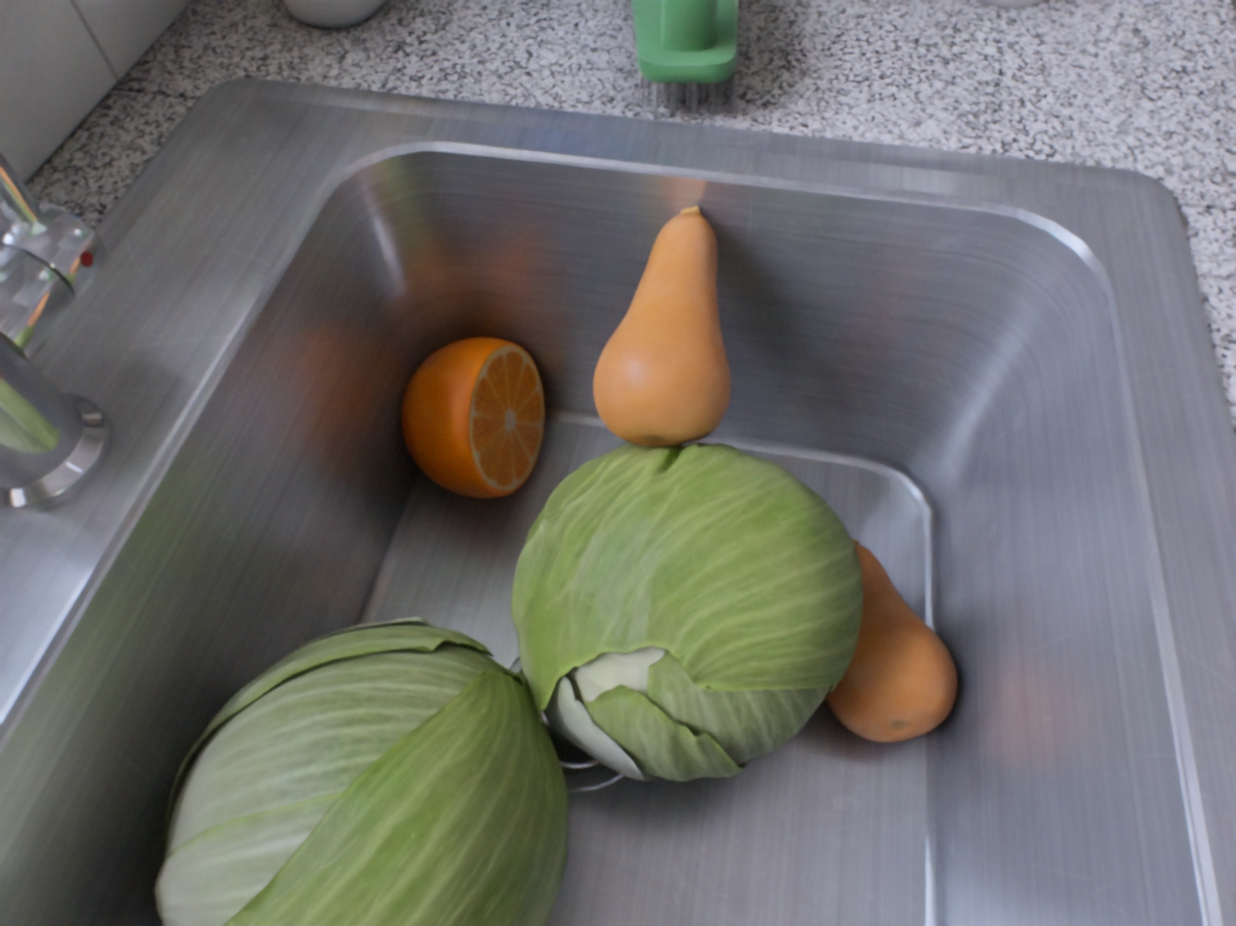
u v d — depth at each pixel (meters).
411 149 0.418
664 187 0.410
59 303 0.294
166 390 0.332
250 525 0.371
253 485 0.370
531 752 0.329
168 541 0.321
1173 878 0.242
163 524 0.317
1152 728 0.265
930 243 0.405
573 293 0.480
